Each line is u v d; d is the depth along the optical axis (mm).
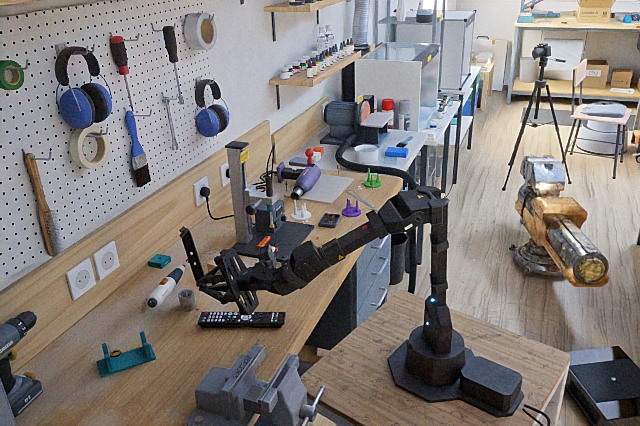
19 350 1356
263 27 2352
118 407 1238
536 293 3132
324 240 1890
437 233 1139
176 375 1324
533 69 6671
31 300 1370
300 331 1458
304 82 2397
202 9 1883
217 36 2033
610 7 5892
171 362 1366
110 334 1470
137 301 1601
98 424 1196
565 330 2837
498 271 3344
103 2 1464
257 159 2404
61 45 1351
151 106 1700
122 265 1669
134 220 1694
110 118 1543
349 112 2832
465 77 4549
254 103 2364
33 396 1257
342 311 2044
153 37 1667
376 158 2637
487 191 4373
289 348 1399
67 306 1484
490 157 5026
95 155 1508
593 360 2454
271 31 2424
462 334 1425
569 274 2771
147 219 1752
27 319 1236
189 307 1545
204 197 2030
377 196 2194
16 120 1265
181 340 1439
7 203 1271
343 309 2039
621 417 2165
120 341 1443
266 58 2413
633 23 5892
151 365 1358
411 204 1097
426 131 3101
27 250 1340
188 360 1370
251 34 2264
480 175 4663
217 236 1937
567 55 6189
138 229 1718
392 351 1375
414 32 4153
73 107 1338
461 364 1262
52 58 1335
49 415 1223
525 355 1348
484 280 3263
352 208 2089
